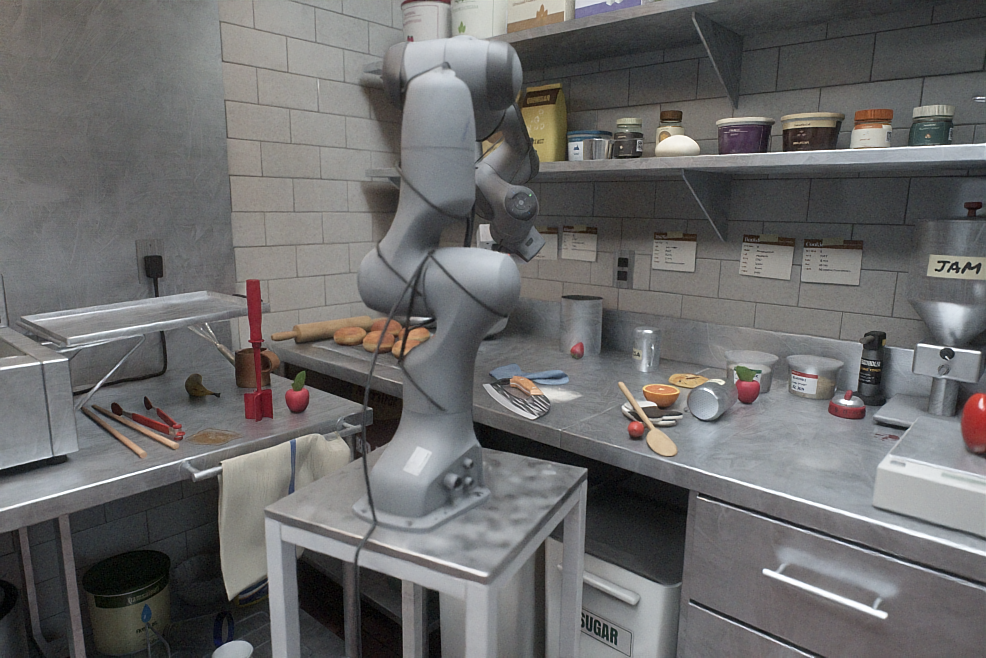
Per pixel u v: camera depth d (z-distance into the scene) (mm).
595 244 1953
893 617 894
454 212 936
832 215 1520
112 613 1556
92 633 1665
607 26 1524
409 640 1356
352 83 2123
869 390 1425
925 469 904
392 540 884
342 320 2057
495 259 931
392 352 1861
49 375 1101
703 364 1754
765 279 1642
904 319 1452
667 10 1399
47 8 1483
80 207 1586
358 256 2236
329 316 2182
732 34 1549
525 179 1394
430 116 898
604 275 1957
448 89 901
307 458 1308
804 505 953
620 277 1913
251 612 1760
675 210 1778
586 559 1298
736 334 1683
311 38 1992
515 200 1315
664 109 1760
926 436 1025
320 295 2144
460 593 830
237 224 1900
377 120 2218
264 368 1638
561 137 1814
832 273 1528
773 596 1004
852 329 1524
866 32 1426
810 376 1448
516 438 2289
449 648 1646
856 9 1368
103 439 1264
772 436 1219
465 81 965
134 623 1579
